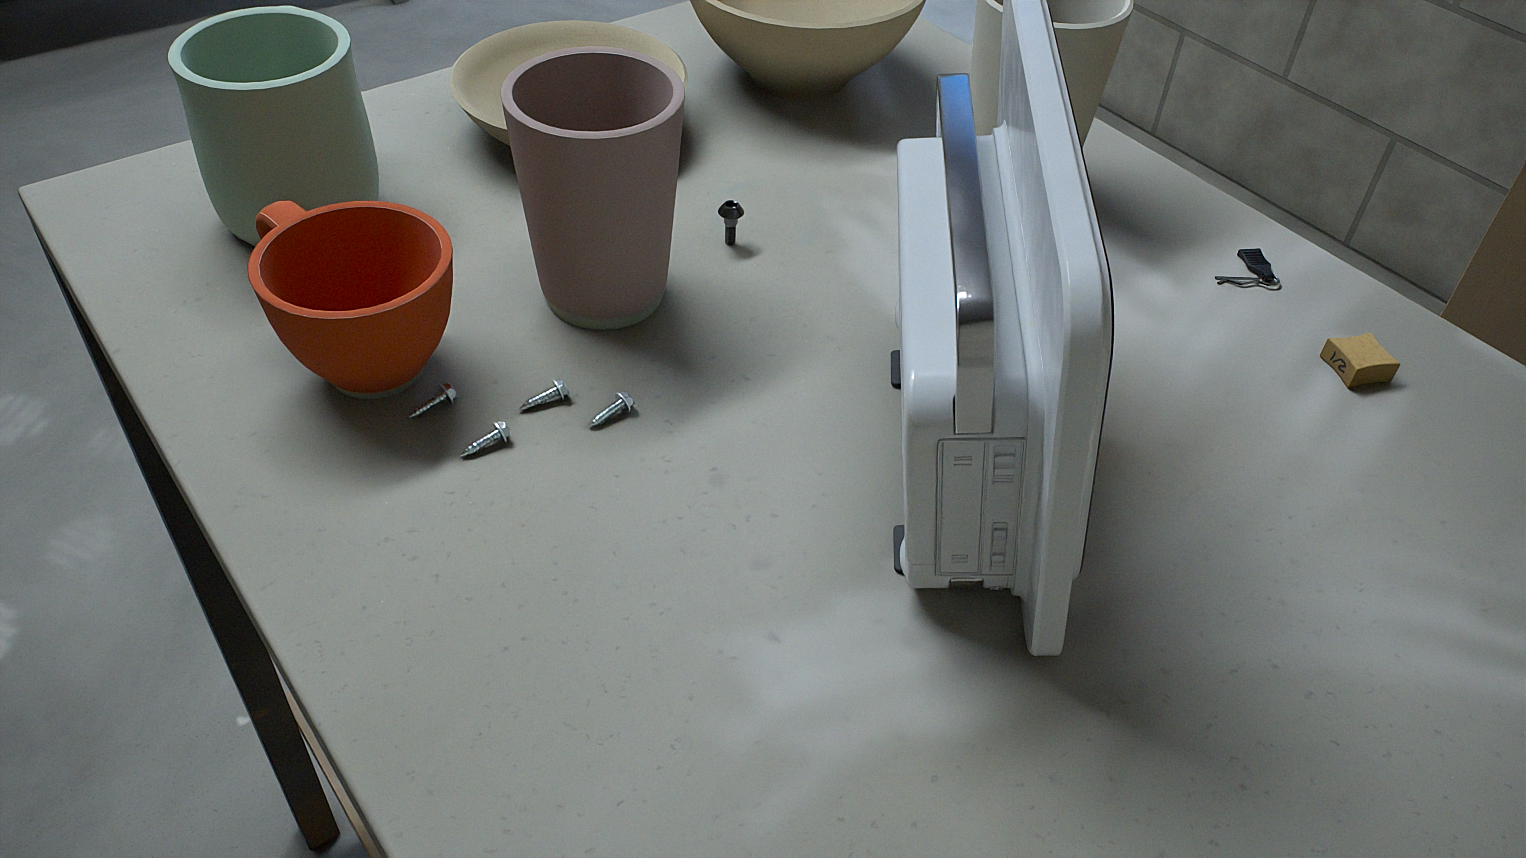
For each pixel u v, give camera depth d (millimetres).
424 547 505
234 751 1230
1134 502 542
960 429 419
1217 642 489
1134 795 438
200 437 544
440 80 782
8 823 1165
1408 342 633
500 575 496
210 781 1206
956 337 398
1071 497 400
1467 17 1679
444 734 443
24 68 2178
